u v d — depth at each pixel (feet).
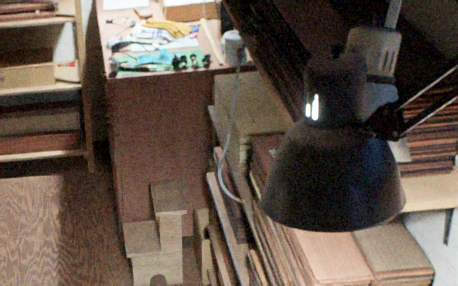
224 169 11.181
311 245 6.916
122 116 12.750
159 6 14.832
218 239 12.059
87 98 15.688
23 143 16.329
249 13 8.905
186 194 13.496
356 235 6.902
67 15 15.082
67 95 17.066
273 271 8.124
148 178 13.326
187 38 13.403
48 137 16.268
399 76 5.784
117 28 14.107
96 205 15.461
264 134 9.649
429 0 6.363
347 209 3.344
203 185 13.416
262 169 8.188
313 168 3.350
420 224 6.849
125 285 13.341
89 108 15.795
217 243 12.078
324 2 7.072
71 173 16.556
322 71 3.260
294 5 7.083
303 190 3.381
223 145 10.493
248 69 12.352
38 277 13.728
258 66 7.951
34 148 16.389
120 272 13.646
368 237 6.864
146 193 13.470
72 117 16.229
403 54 6.084
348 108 3.294
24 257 14.248
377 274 6.527
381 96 4.122
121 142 12.980
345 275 6.543
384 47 4.104
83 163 16.857
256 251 9.181
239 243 10.437
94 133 17.527
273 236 7.970
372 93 4.118
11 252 14.409
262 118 9.991
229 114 10.268
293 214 3.434
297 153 3.395
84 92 15.624
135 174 13.282
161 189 13.008
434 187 5.875
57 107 16.489
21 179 16.528
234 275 10.897
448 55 6.104
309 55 6.302
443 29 6.157
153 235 13.212
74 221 15.061
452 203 5.751
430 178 5.978
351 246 6.856
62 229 14.879
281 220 3.485
